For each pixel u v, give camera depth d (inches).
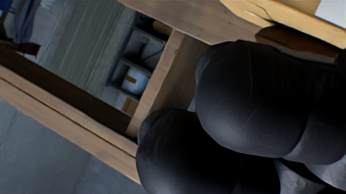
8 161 223.51
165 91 36.66
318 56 3.19
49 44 212.88
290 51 3.15
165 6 35.75
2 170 222.94
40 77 42.02
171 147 3.38
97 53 251.33
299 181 3.47
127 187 263.06
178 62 36.36
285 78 2.92
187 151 3.36
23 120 219.98
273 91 2.88
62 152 251.00
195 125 3.46
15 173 230.44
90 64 250.71
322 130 2.95
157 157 3.39
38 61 212.08
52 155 245.84
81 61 244.79
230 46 3.10
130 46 257.80
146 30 262.73
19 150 226.05
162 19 35.77
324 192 3.50
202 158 3.36
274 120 2.90
